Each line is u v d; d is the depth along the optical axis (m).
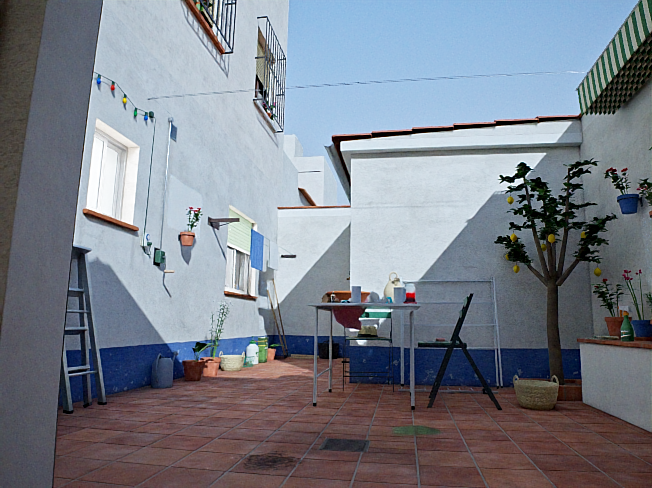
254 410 3.057
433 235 4.663
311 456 2.019
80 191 3.232
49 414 0.819
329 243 8.197
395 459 1.988
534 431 2.510
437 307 4.542
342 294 3.671
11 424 0.734
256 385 4.266
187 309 4.862
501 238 4.375
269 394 3.761
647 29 2.627
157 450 2.047
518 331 4.386
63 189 0.867
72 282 3.141
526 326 4.381
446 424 2.698
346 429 2.551
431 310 4.546
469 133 4.673
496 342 4.401
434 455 2.052
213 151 5.584
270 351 7.079
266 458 1.972
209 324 5.413
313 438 2.340
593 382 3.231
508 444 2.238
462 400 3.560
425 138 4.737
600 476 1.735
